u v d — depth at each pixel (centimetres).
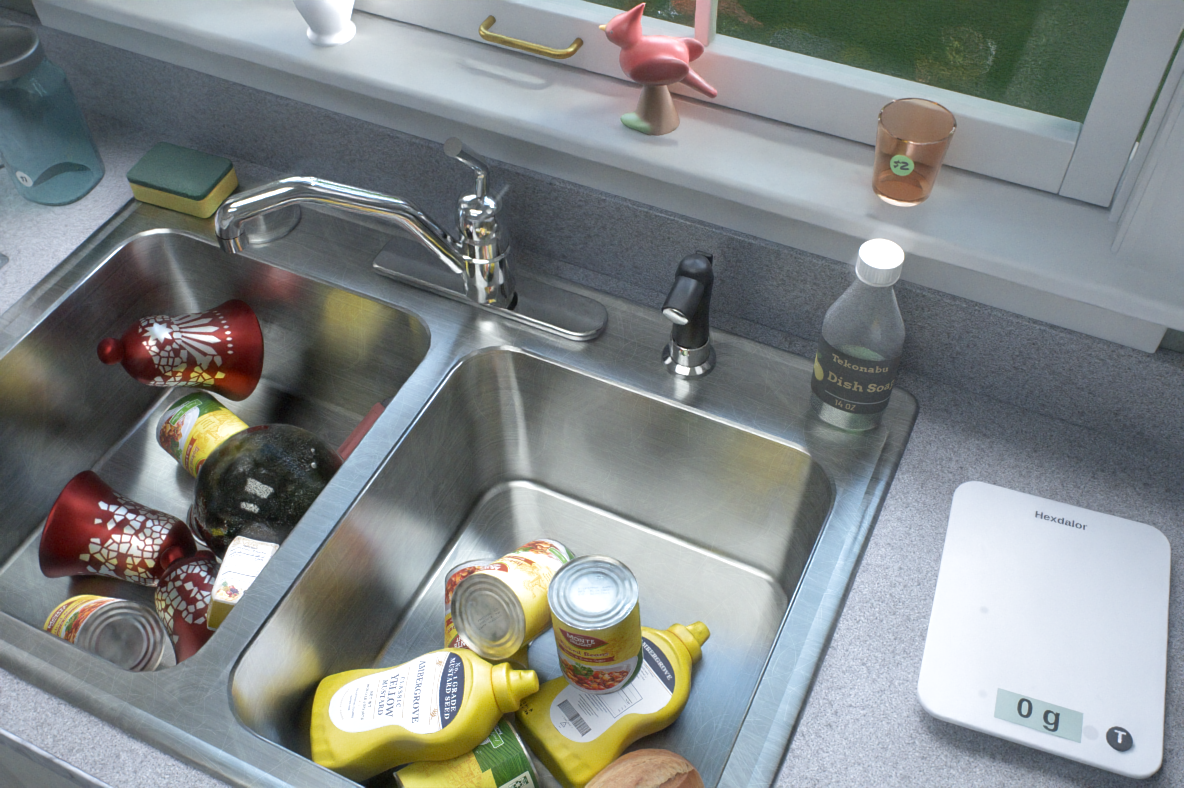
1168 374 93.5
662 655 103.0
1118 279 88.1
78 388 119.1
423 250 115.7
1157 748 80.9
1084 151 90.5
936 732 83.8
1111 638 86.4
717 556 115.8
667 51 94.7
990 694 83.7
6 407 111.3
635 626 96.8
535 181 109.8
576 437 113.6
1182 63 81.0
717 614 111.7
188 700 86.1
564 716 99.2
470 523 119.0
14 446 113.6
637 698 100.7
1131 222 86.6
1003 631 87.0
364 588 103.3
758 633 110.3
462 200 103.9
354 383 124.5
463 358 108.0
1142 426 98.5
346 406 128.3
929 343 102.4
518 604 95.8
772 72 97.9
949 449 100.3
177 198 120.0
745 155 98.4
